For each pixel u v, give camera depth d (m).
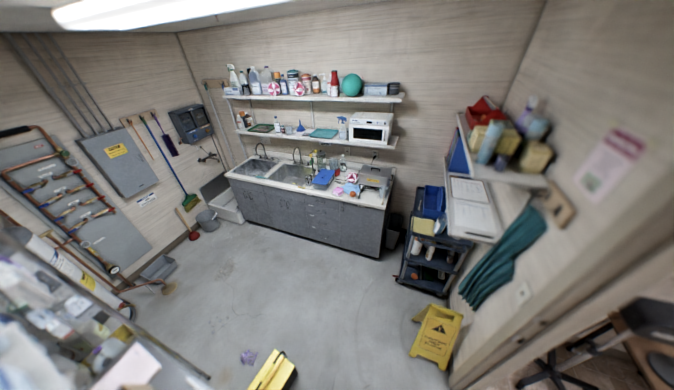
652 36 0.612
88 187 1.976
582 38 0.899
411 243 1.781
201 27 2.192
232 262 2.611
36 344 1.043
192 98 2.734
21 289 0.761
